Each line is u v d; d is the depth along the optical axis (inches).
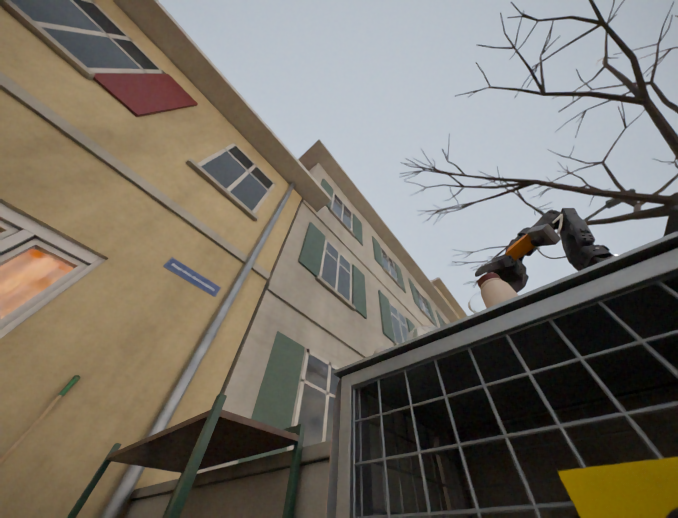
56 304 63.15
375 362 15.61
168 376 74.97
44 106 82.71
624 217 116.49
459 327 13.18
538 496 18.77
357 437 13.65
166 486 50.68
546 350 14.73
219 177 140.51
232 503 37.62
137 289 79.62
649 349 8.43
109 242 79.69
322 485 30.26
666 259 9.39
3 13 87.98
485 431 23.33
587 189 117.48
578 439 18.37
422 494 19.14
